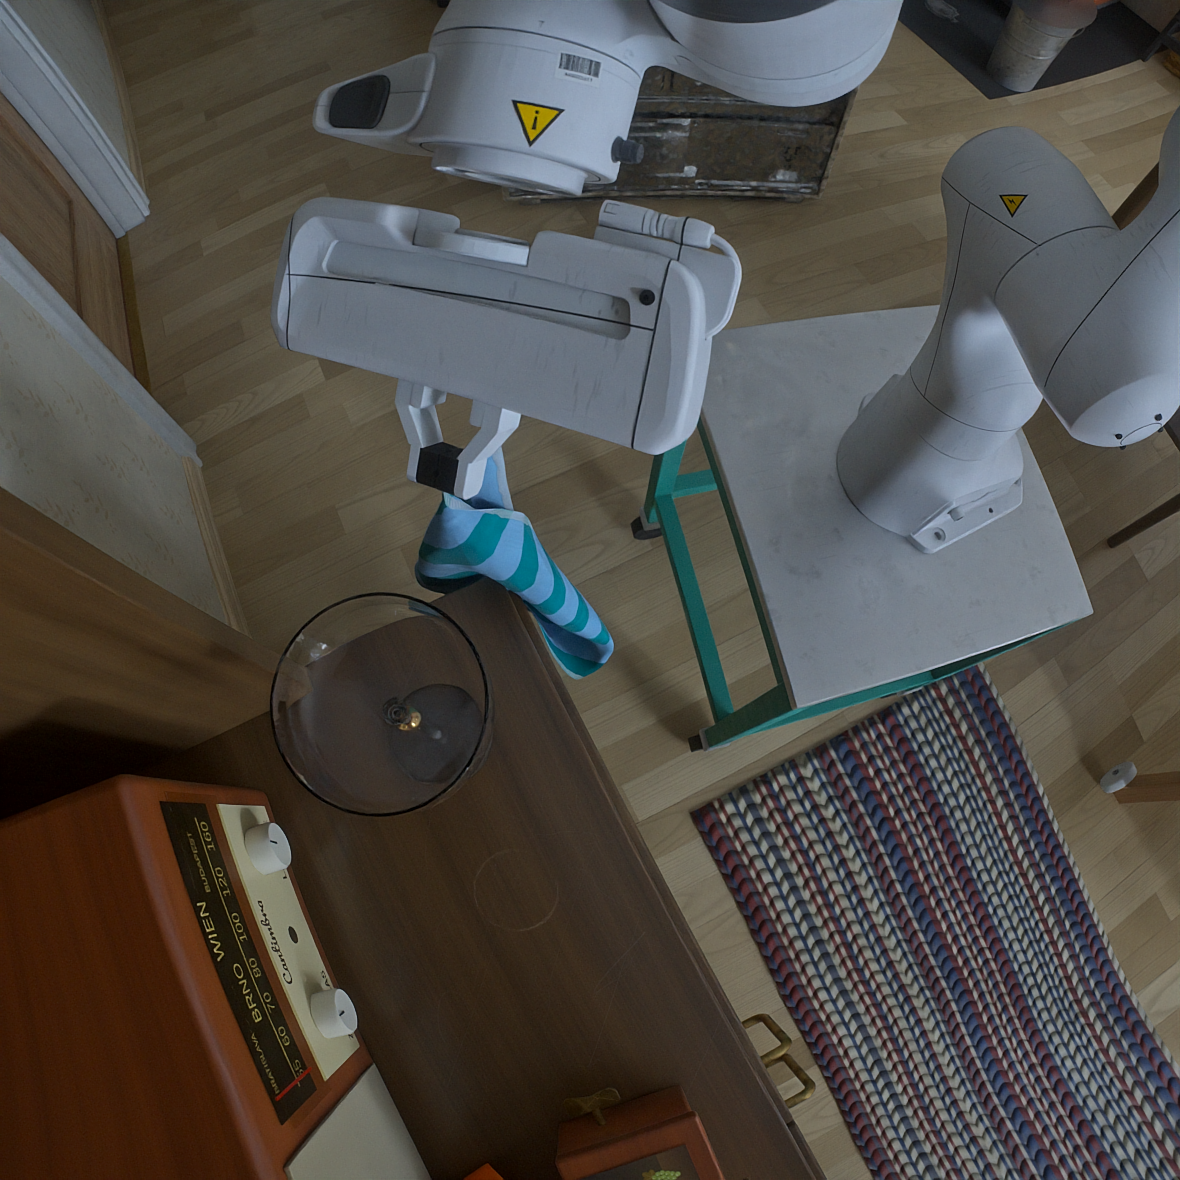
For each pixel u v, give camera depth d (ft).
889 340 2.578
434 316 0.937
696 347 0.848
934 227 5.212
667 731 4.028
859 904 3.708
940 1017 3.474
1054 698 4.060
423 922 1.448
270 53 6.021
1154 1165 3.183
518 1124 1.305
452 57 0.729
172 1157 0.778
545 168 0.818
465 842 1.503
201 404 4.664
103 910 0.883
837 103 4.216
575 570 4.305
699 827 3.856
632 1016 1.388
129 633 0.949
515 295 0.899
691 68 0.824
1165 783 3.293
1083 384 1.225
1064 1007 3.448
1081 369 1.218
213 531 4.281
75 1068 0.809
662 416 0.879
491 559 1.336
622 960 1.427
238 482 4.479
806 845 3.818
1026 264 1.281
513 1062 1.353
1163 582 4.296
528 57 0.709
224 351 4.799
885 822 3.847
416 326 0.950
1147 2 6.354
